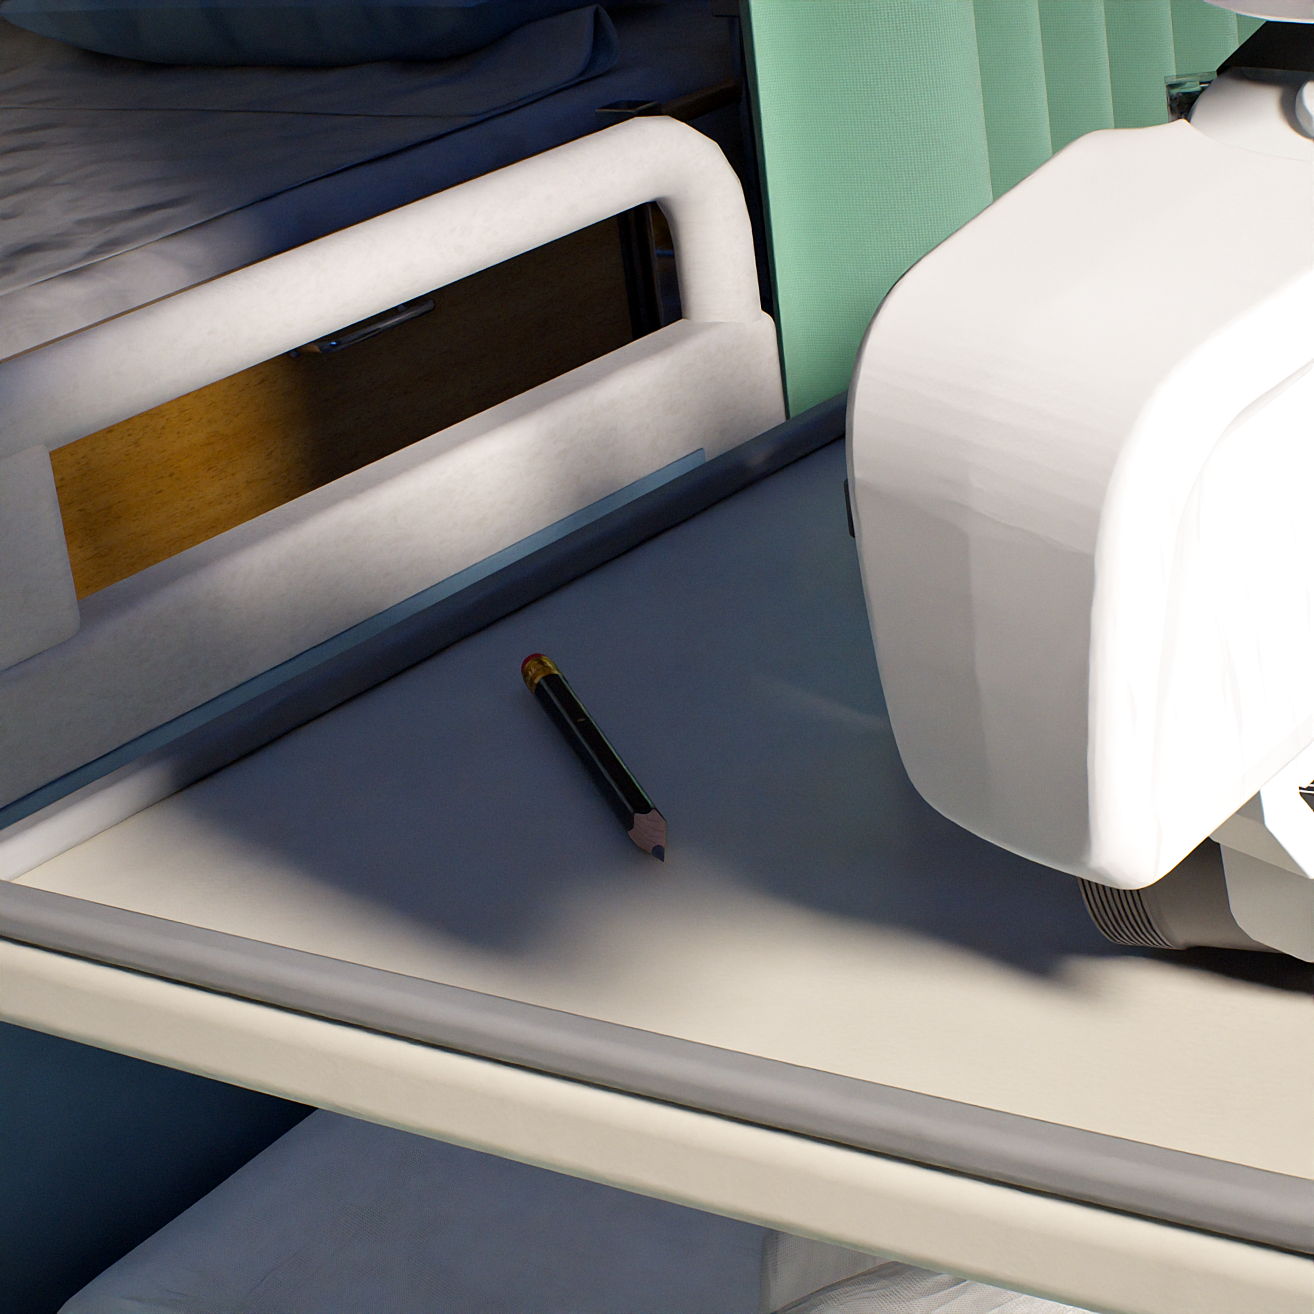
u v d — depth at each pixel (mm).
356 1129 1028
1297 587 436
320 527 1134
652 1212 1023
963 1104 498
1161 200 429
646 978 571
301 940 603
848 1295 855
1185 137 443
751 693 689
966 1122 493
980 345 415
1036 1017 539
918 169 1440
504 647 734
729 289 1304
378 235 1148
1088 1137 484
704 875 607
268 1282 971
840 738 660
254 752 693
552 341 2703
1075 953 559
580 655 723
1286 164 430
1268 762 443
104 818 660
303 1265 977
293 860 638
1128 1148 479
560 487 1229
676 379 1276
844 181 1460
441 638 733
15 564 1030
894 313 426
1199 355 398
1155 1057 521
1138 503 398
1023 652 417
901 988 555
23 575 1033
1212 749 433
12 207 2647
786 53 1453
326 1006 568
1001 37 1452
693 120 2857
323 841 644
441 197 1181
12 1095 1047
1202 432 400
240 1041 585
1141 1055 522
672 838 625
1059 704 416
